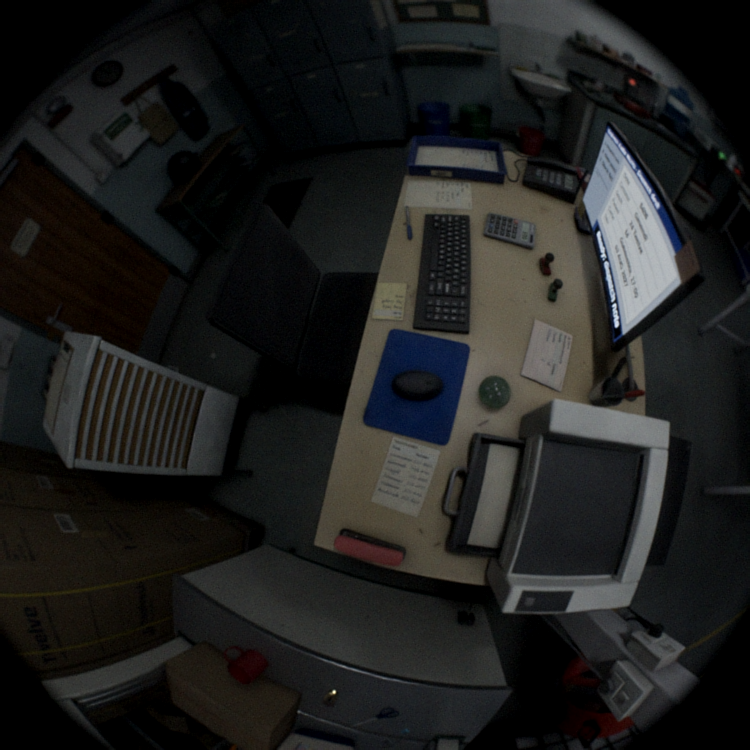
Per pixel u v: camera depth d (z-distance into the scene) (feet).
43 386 3.038
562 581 1.056
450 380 1.989
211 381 5.594
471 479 1.636
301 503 4.524
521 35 2.021
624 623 0.996
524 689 2.402
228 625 1.850
